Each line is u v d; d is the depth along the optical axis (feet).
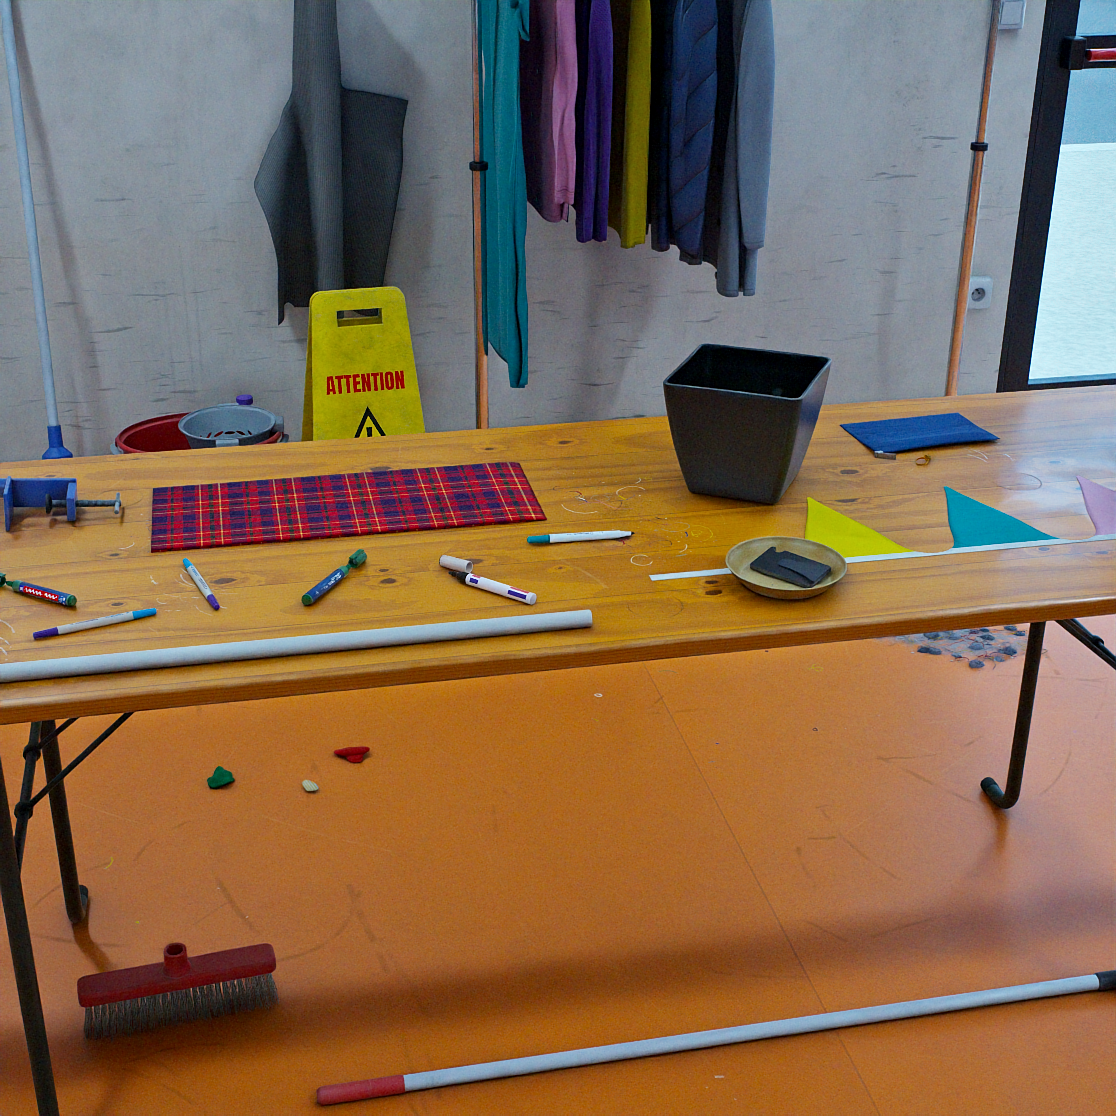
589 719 10.385
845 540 6.934
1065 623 7.686
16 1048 7.685
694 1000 8.019
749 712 10.476
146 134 12.435
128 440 12.482
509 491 7.347
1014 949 8.384
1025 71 13.691
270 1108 7.353
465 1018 7.891
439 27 12.552
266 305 13.186
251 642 5.960
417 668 5.961
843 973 8.207
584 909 8.653
